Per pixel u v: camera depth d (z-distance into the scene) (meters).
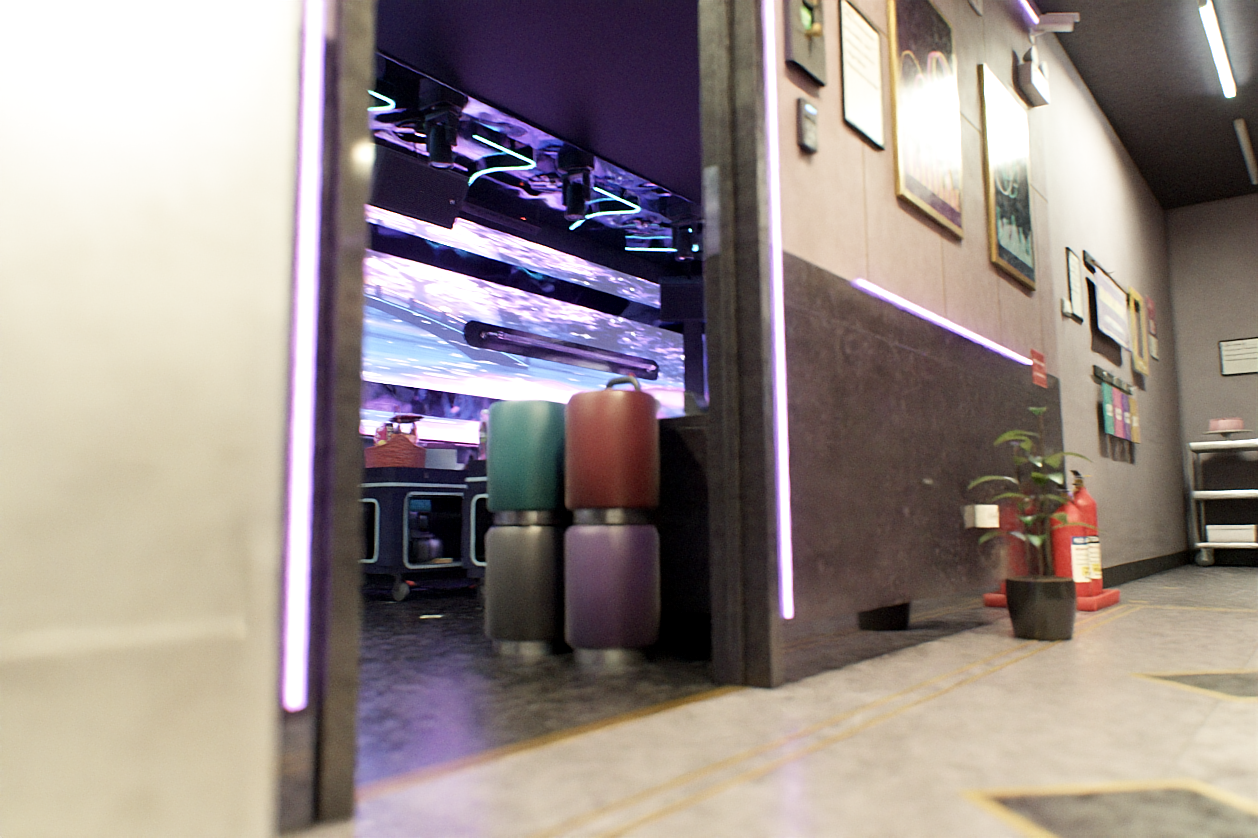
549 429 2.495
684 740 1.458
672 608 2.412
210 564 0.653
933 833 1.012
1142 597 3.975
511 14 4.800
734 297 2.015
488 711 1.702
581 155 6.484
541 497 2.465
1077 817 1.058
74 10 0.614
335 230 1.142
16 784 0.552
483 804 1.136
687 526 2.405
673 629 2.978
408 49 5.141
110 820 0.589
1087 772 1.249
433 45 5.101
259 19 0.718
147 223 0.639
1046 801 1.119
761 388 1.959
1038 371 3.798
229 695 0.654
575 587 2.298
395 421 4.549
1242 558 6.694
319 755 1.072
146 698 0.612
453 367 7.151
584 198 6.488
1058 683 1.925
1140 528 5.347
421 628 3.090
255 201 0.702
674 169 6.930
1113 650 2.395
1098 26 4.496
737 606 1.936
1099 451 4.625
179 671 0.630
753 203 2.010
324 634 1.086
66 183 0.602
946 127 3.047
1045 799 1.127
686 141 6.424
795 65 2.213
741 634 1.927
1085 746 1.391
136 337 0.627
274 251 0.770
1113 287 5.033
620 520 2.296
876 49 2.632
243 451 0.679
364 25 1.199
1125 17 4.418
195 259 0.663
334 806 1.074
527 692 1.890
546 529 2.472
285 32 0.795
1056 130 4.433
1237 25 4.501
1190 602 3.717
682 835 1.015
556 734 1.503
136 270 0.631
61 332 0.592
